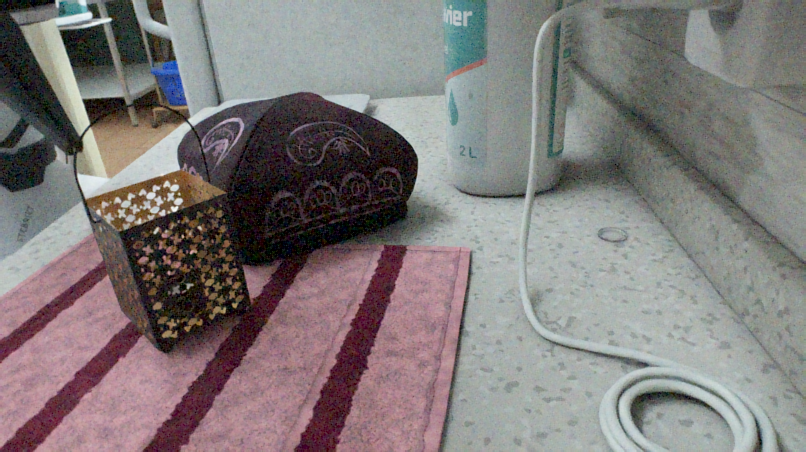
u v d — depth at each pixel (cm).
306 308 36.8
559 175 51.8
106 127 408.2
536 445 26.4
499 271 40.1
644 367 30.5
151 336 33.7
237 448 26.9
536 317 34.3
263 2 82.4
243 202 39.0
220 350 33.5
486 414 28.3
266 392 30.1
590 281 38.2
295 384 30.5
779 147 32.0
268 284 39.7
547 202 49.6
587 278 38.5
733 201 37.2
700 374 27.9
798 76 27.2
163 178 35.9
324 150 42.3
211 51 87.3
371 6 81.9
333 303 37.1
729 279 34.5
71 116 214.8
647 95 51.7
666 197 43.7
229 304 34.9
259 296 38.4
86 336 35.5
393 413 28.2
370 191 44.0
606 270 39.3
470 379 30.6
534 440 26.7
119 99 486.1
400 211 47.4
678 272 38.5
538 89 32.0
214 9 83.2
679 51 44.6
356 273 40.3
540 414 28.1
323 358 32.3
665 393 28.8
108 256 33.0
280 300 37.8
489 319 35.2
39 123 36.2
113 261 32.5
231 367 32.1
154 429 28.2
